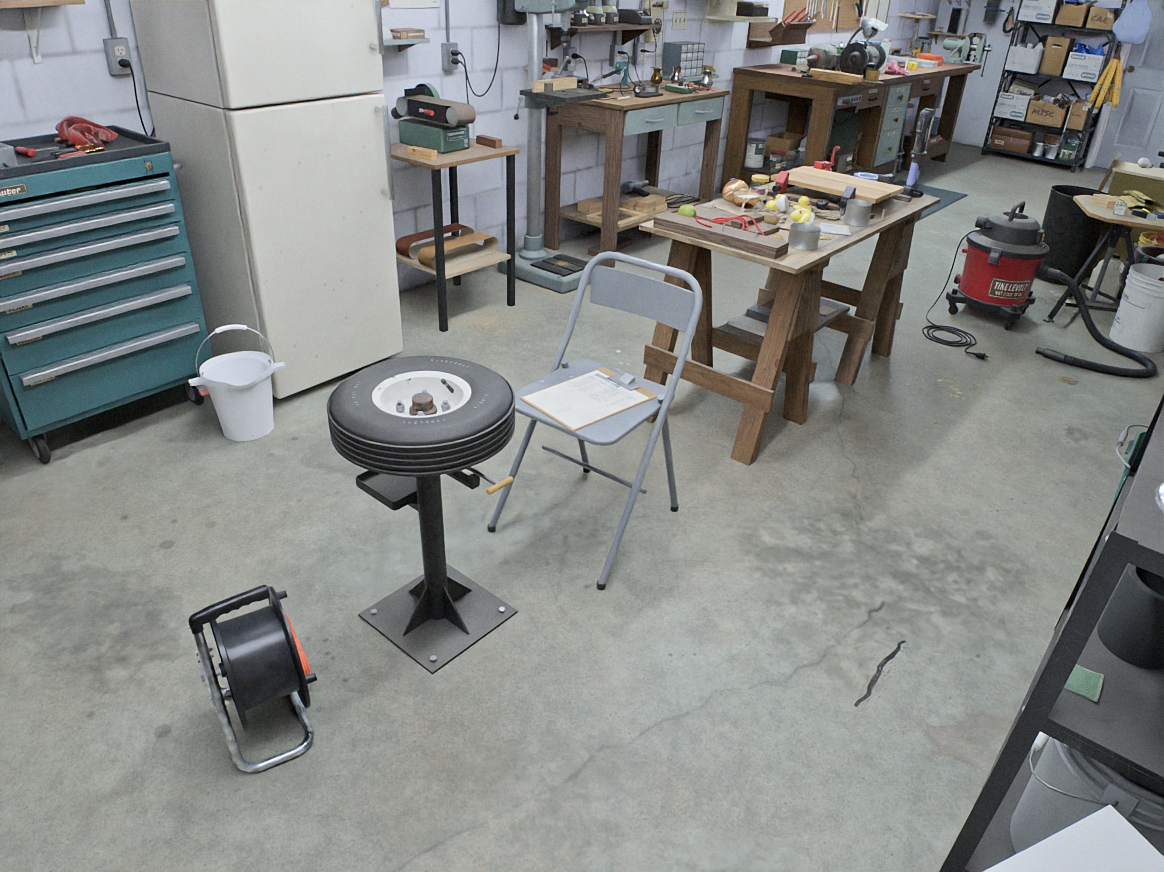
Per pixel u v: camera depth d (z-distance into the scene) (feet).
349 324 10.238
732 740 5.975
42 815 5.146
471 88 12.577
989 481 9.174
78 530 7.717
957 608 7.309
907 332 12.854
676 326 7.444
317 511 8.168
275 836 5.145
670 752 5.863
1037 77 25.697
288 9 8.104
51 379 8.126
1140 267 12.824
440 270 11.554
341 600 7.078
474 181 13.771
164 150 8.228
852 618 7.151
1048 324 13.478
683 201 16.313
